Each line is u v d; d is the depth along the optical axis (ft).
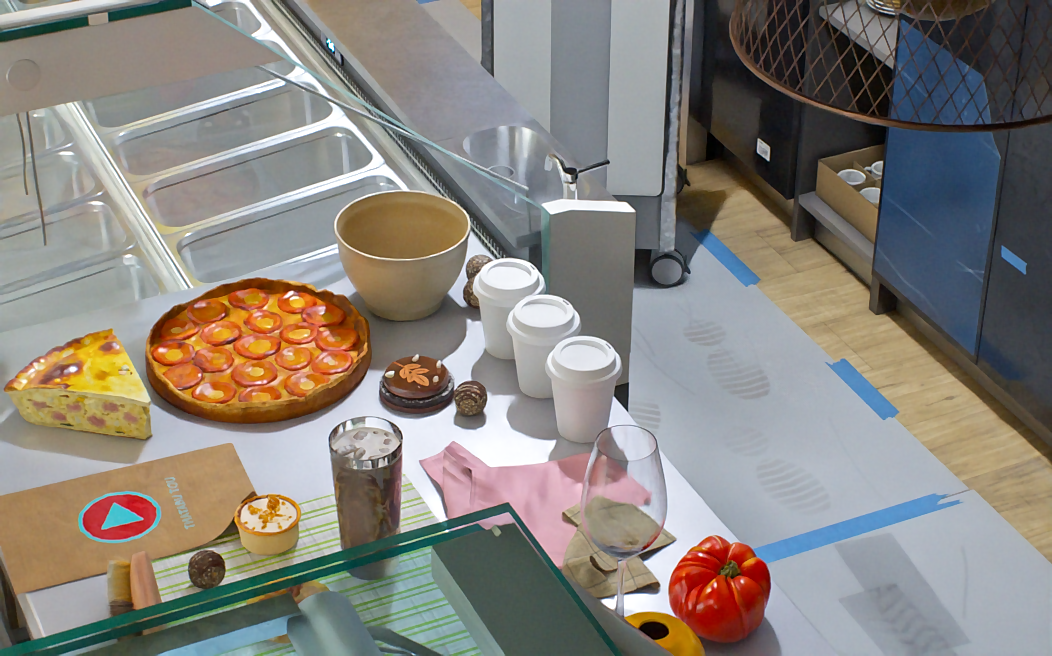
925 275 13.800
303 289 8.390
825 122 14.987
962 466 13.187
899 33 13.435
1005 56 12.468
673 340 14.336
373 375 8.014
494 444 7.654
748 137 15.565
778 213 15.773
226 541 7.178
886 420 13.580
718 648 6.753
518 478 7.389
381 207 8.481
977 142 12.926
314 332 8.152
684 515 7.318
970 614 12.020
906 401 13.766
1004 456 13.276
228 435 7.690
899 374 14.023
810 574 12.304
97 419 7.662
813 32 14.538
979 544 12.542
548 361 7.579
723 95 15.771
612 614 5.595
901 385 13.917
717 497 12.903
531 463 7.561
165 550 7.124
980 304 13.296
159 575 7.028
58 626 6.822
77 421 7.689
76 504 7.343
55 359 7.832
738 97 15.566
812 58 14.648
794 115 14.894
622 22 13.490
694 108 16.133
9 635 7.957
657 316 14.583
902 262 14.021
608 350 7.576
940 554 12.462
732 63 15.531
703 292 14.843
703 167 16.353
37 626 6.845
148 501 7.359
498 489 7.336
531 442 7.665
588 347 7.625
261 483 7.454
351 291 8.507
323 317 8.256
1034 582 12.256
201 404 7.755
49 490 7.403
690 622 6.696
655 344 14.294
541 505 7.314
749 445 13.348
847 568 12.351
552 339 7.705
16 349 8.147
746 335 14.392
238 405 7.712
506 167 10.018
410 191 8.474
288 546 7.126
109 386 7.623
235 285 8.397
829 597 12.135
